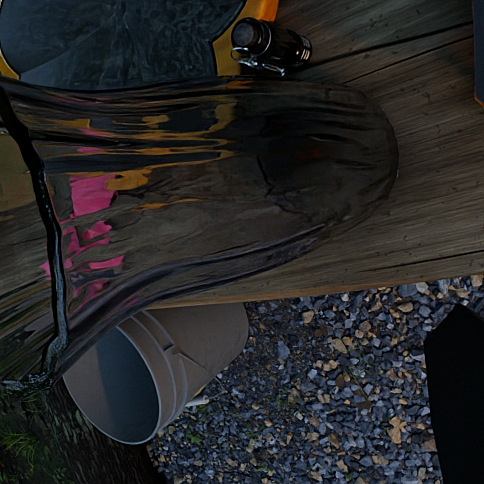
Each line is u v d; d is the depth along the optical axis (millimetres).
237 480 1293
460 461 57
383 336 957
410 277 241
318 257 268
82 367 1021
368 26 223
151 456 1485
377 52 224
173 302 341
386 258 246
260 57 208
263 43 201
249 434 1209
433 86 214
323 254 266
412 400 954
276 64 254
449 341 70
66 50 317
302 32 242
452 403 63
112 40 298
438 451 62
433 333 75
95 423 961
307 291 282
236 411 1211
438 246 230
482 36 173
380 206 242
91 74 313
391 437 987
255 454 1216
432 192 226
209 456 1322
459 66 205
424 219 231
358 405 1024
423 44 211
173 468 1436
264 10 215
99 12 300
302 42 229
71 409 1265
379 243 247
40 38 324
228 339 1043
